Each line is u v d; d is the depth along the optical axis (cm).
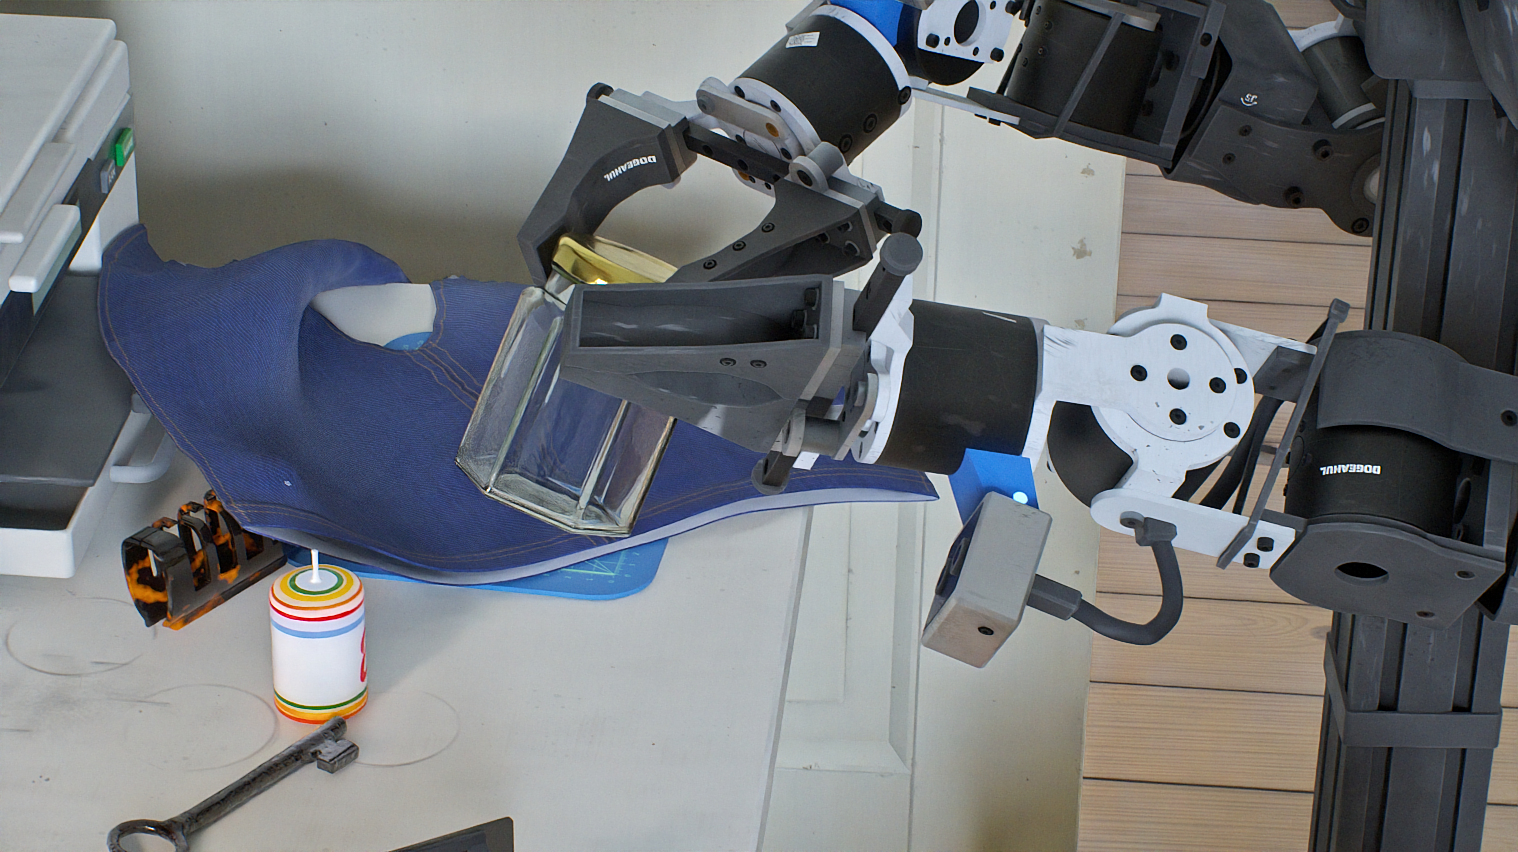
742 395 124.8
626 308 123.6
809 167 146.8
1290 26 425.7
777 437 126.8
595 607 170.2
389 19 222.7
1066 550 236.7
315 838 154.0
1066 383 122.8
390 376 188.1
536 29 222.5
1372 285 150.0
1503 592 127.4
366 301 196.6
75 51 185.9
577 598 170.8
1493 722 153.7
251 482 168.7
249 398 177.6
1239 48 158.7
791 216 146.7
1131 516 124.8
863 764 245.3
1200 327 125.5
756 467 132.3
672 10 221.5
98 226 187.0
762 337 123.3
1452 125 142.3
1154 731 297.9
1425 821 156.3
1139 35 157.4
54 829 154.2
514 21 222.3
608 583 171.5
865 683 243.6
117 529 175.5
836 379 123.0
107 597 170.2
